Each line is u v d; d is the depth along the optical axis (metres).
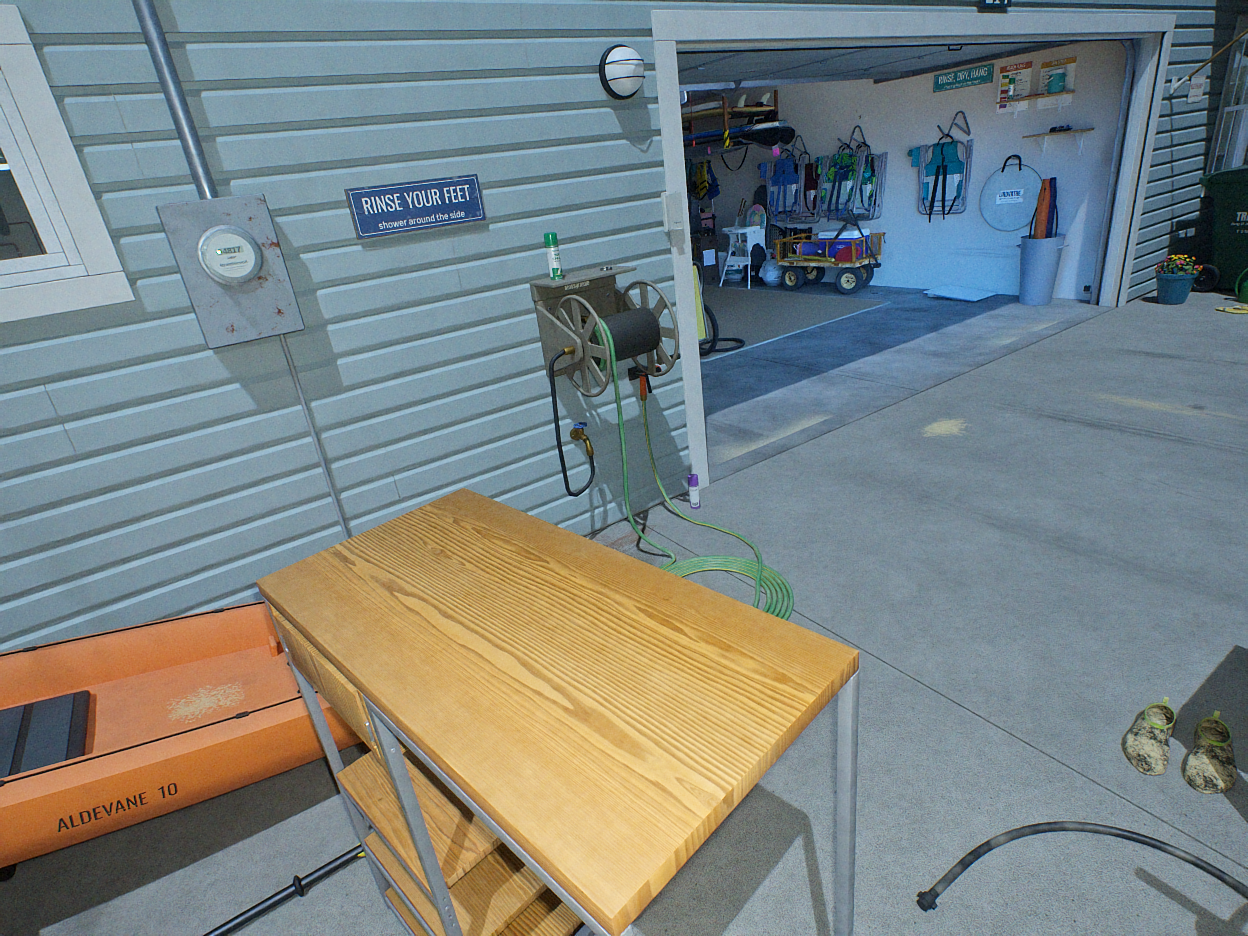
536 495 3.168
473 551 1.370
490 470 3.015
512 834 0.784
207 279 2.134
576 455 3.235
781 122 7.935
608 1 2.735
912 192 7.573
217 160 2.152
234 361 2.329
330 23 2.222
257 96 2.166
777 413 4.679
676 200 3.099
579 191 2.877
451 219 2.591
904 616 2.549
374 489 2.726
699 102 9.763
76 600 2.258
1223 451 3.425
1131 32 5.008
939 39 3.960
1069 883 1.595
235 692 2.090
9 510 2.096
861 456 3.882
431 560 1.357
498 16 2.508
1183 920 1.494
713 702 0.909
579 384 3.156
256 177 2.232
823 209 8.292
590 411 3.224
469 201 2.611
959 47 5.359
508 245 2.765
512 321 2.869
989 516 3.125
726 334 6.919
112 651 2.101
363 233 2.431
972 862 1.653
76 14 1.886
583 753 0.856
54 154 1.923
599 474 3.342
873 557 2.932
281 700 1.862
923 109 7.182
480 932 1.398
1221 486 3.123
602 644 1.050
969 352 5.421
